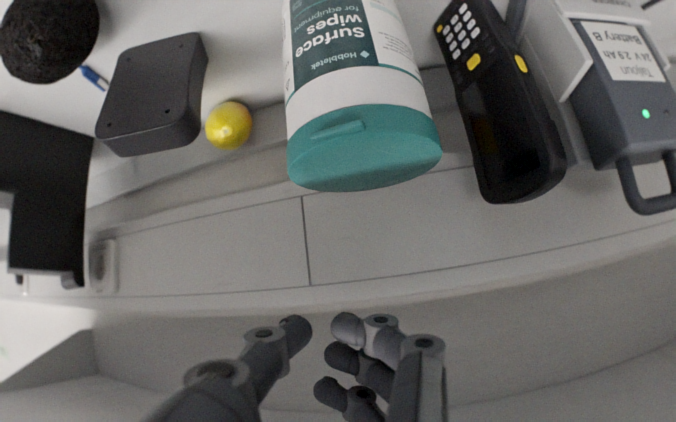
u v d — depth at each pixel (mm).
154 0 187
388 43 172
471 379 293
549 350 272
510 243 250
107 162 456
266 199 323
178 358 398
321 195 307
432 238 271
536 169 177
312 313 354
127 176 462
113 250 374
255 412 82
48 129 292
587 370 251
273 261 310
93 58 224
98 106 303
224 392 68
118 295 371
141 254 366
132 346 428
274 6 229
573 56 164
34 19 107
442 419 70
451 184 274
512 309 293
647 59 133
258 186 400
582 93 181
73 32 142
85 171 348
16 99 221
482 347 296
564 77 188
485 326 299
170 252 351
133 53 228
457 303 312
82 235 333
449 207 271
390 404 78
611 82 144
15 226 241
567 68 178
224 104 348
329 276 292
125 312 442
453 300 314
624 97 140
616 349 242
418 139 165
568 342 266
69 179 323
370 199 293
